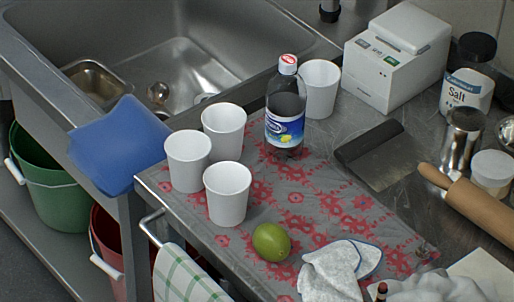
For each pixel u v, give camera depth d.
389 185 1.910
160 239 2.020
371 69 2.016
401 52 2.019
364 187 1.908
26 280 2.903
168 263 1.794
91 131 2.021
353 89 2.086
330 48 2.235
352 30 2.280
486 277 1.759
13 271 2.926
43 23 2.409
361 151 1.952
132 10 2.564
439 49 2.057
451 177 1.929
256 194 1.891
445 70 1.983
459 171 1.941
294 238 1.816
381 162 1.947
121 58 2.630
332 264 1.735
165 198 1.882
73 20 2.461
